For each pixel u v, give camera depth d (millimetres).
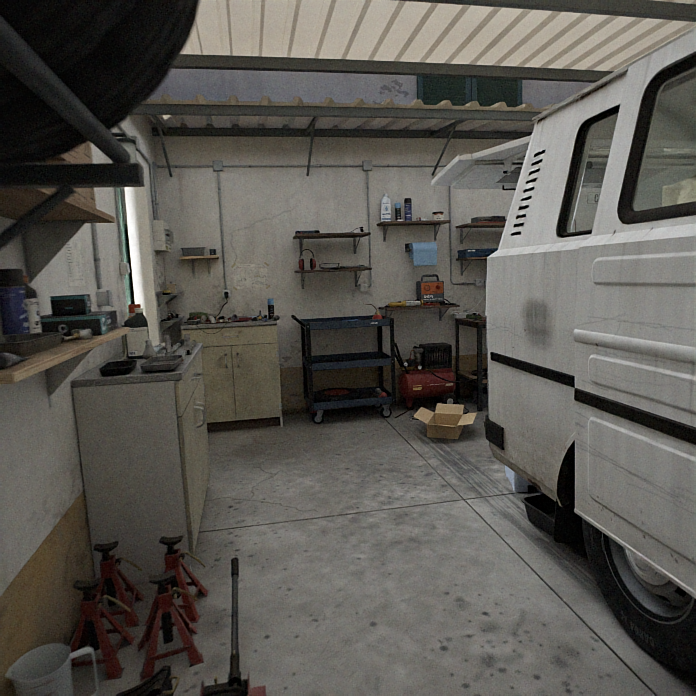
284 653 1664
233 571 1859
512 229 2256
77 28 464
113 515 2036
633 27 3358
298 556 2250
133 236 3744
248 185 4345
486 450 3485
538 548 2232
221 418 4118
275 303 4511
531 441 2104
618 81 1704
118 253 2805
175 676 1484
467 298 4838
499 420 2372
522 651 1628
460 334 4870
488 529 2417
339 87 4382
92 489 2008
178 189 4246
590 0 2930
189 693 1511
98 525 2030
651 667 1533
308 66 3665
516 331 2144
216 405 4098
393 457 3426
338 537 2401
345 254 4572
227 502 2828
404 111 3590
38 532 1577
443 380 4533
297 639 1727
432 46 3619
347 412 4603
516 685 1493
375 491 2898
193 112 3337
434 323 4808
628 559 1662
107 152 685
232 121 4130
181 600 1964
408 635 1725
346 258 4578
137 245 3757
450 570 2096
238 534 2466
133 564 1923
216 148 4260
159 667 1620
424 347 4511
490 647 1652
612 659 1574
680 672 1507
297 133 4327
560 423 1886
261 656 1654
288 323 4554
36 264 1623
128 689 1506
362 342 4702
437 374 4550
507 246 2274
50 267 1818
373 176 4531
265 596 1972
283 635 1750
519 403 2174
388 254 4644
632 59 3905
